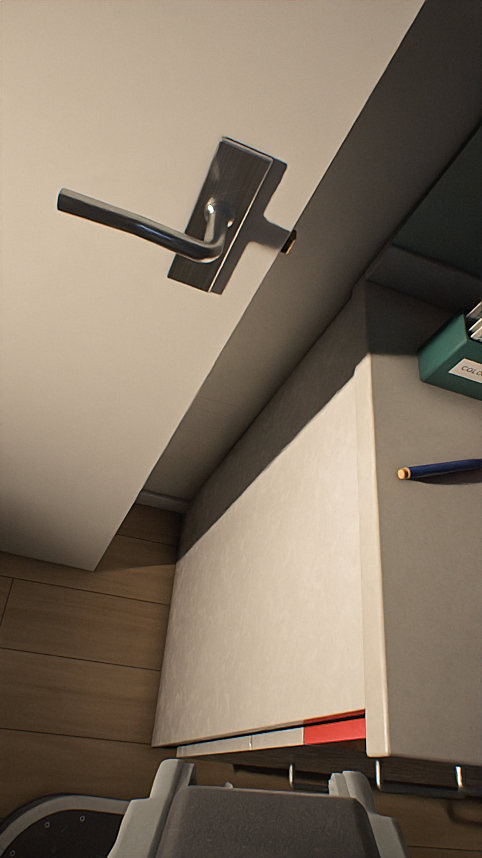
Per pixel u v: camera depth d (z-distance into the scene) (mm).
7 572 1258
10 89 422
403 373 716
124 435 807
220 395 1050
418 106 598
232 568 1005
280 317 871
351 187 681
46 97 424
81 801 908
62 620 1253
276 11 363
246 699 809
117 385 711
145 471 889
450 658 553
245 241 512
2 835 856
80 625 1262
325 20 365
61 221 515
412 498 628
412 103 596
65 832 882
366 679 542
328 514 718
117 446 835
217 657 962
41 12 378
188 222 496
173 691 1151
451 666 550
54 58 400
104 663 1244
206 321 601
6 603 1229
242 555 974
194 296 574
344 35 371
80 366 687
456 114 602
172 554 1411
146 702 1238
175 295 575
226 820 89
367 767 946
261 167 446
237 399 1056
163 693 1215
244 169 449
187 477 1328
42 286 584
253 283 552
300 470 835
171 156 452
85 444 839
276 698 724
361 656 574
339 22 365
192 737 978
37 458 891
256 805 93
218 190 467
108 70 403
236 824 88
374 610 559
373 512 606
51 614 1251
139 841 139
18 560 1278
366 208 703
